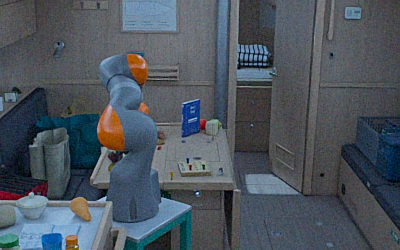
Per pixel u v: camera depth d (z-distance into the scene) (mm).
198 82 4339
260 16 7214
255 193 4632
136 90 2455
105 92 4360
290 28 4564
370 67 4333
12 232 1986
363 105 4416
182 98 4382
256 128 5575
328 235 3947
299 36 4445
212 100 4389
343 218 4213
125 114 2283
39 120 3850
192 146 3509
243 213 4271
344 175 4420
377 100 4406
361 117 4363
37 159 3258
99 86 4347
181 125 3932
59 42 4226
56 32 4228
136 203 2331
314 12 4231
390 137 3766
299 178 4635
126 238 2222
